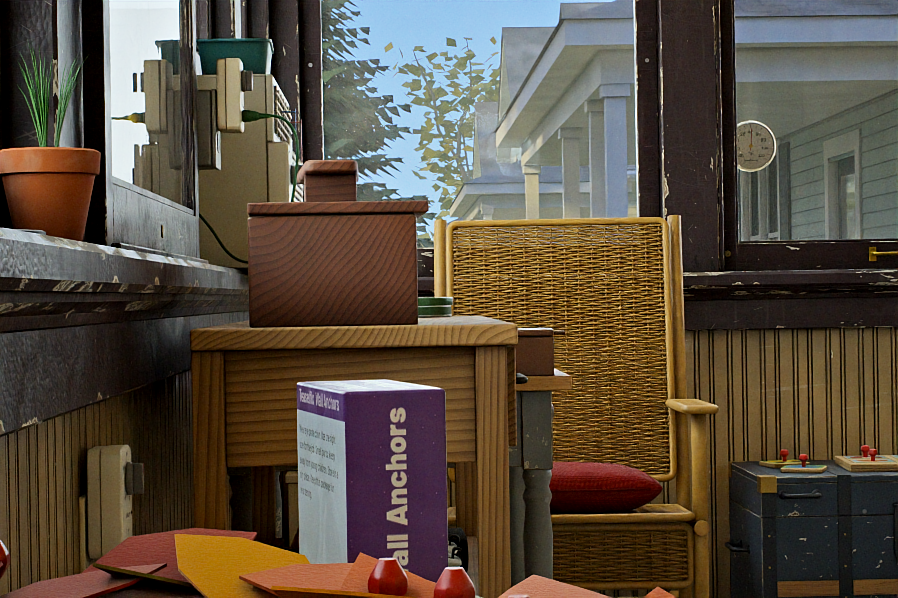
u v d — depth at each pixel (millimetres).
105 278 1588
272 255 2127
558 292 4408
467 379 2123
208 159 2735
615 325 4386
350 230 2134
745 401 4758
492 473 2107
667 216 4752
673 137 4752
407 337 2092
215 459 2098
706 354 4755
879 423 4767
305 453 586
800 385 4762
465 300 4710
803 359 4762
